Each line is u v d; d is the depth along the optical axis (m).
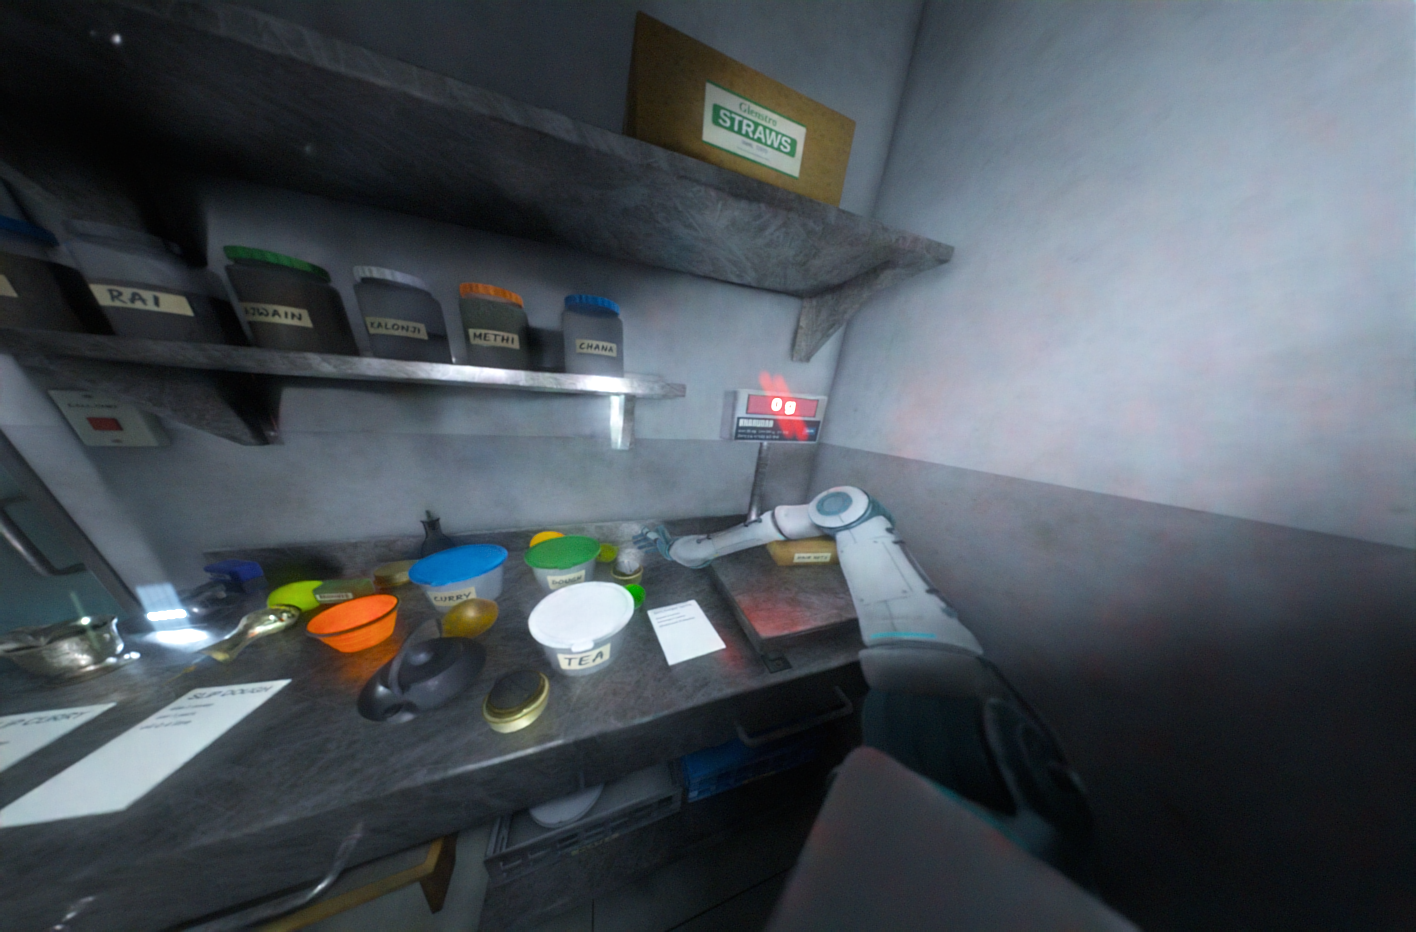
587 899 0.641
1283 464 0.319
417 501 0.705
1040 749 0.188
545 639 0.400
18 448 0.496
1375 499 0.281
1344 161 0.288
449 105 0.324
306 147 0.391
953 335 0.609
